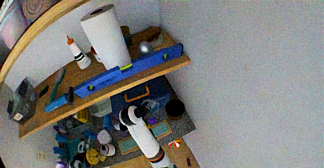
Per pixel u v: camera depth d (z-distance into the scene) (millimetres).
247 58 192
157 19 546
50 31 263
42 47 274
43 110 277
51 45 310
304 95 87
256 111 209
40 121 244
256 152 226
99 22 215
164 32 541
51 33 273
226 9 183
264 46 144
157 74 394
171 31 483
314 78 63
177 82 705
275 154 155
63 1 92
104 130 639
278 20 97
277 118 152
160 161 365
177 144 1253
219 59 278
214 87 351
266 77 162
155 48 464
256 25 141
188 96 616
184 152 1320
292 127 114
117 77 352
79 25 350
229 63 249
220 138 426
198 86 457
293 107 112
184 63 419
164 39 503
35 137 306
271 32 119
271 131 170
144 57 359
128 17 461
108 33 254
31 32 75
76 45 332
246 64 201
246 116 246
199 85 446
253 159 241
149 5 460
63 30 311
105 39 259
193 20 305
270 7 98
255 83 193
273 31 115
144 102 513
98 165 521
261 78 174
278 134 150
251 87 207
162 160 368
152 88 659
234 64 234
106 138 609
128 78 375
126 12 435
